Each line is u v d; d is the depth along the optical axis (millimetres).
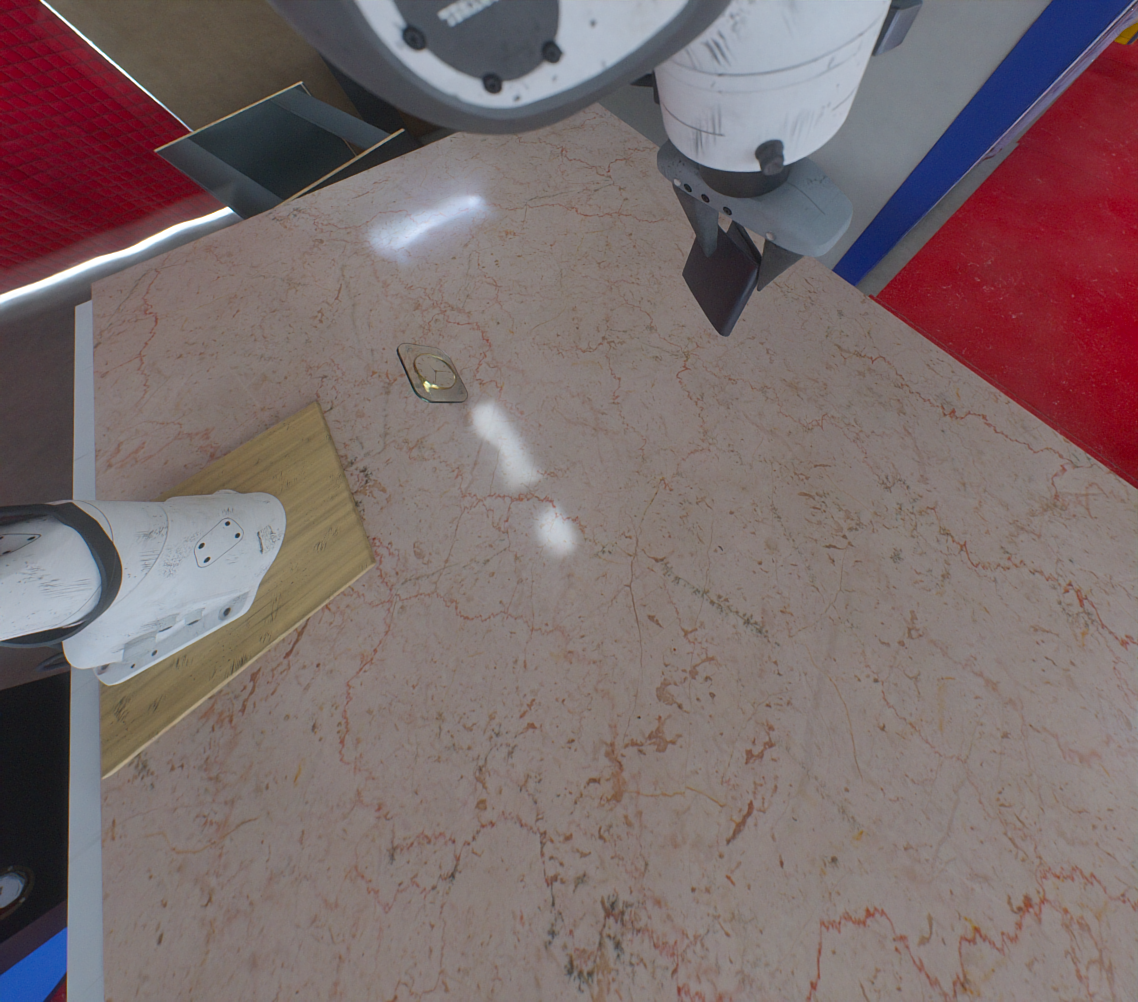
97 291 755
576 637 467
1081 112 2693
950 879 369
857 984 337
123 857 374
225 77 1751
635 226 860
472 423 612
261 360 672
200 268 788
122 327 709
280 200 991
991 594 492
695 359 676
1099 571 506
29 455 1391
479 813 390
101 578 345
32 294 1791
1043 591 493
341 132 1162
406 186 933
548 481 565
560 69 83
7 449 1403
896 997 334
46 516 334
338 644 463
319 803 394
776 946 348
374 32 72
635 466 577
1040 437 602
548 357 677
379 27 71
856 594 491
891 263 1913
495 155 1004
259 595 480
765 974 340
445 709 432
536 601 486
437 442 595
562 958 344
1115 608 484
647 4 77
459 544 520
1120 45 3286
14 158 1535
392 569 504
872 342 696
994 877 369
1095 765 410
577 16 75
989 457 585
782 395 640
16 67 1396
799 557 513
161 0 1500
